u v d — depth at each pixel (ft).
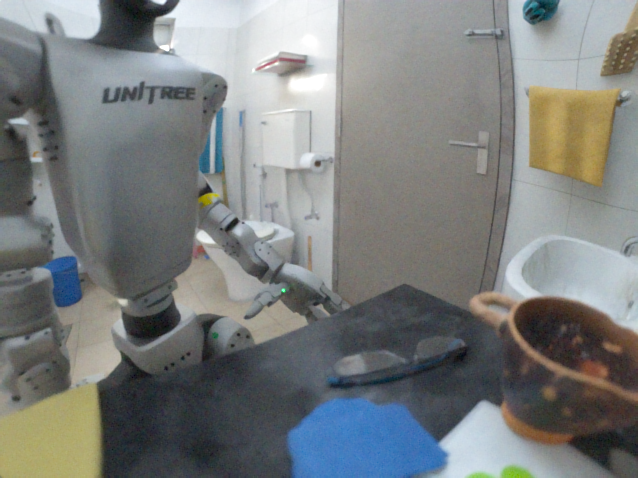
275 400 0.706
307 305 1.826
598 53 2.041
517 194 3.164
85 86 0.653
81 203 0.752
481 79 3.112
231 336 1.568
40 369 0.895
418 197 4.242
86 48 0.664
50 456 0.429
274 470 0.492
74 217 0.775
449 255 4.011
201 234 5.748
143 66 0.822
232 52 8.074
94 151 0.727
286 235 6.278
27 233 0.778
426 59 3.618
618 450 0.481
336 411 0.648
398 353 0.902
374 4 3.960
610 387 0.348
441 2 3.112
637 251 2.095
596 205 2.373
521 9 2.422
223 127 8.706
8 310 0.797
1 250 0.732
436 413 0.657
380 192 4.770
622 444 0.492
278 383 0.768
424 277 4.400
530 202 3.049
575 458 0.461
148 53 0.852
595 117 2.021
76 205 0.751
